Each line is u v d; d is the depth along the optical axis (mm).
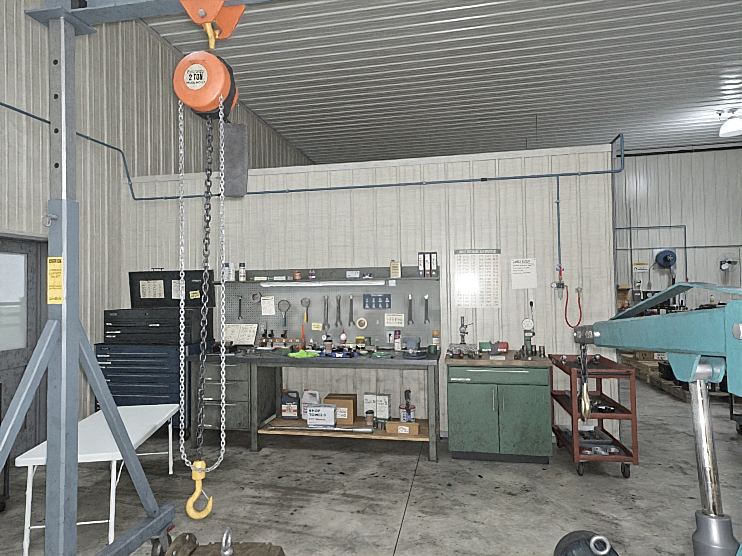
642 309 1394
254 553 1949
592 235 4699
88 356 2220
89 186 5262
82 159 5196
